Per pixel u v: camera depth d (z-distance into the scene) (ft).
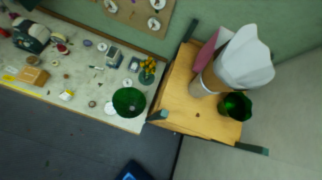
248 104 2.373
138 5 2.499
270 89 2.685
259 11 1.941
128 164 5.306
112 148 5.826
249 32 1.386
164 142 6.325
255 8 1.922
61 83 3.457
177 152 6.191
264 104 2.686
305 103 2.004
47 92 3.332
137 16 2.765
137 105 3.286
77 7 3.234
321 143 1.670
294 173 1.812
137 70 3.917
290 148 1.968
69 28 3.932
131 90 2.779
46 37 3.626
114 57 3.435
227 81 1.419
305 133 1.864
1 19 3.621
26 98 5.726
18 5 3.827
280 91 2.462
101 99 3.538
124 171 4.812
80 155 5.523
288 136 2.053
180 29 2.773
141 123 3.564
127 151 5.908
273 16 1.939
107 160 5.661
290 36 2.127
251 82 1.580
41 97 3.275
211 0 2.025
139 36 3.470
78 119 5.888
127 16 2.863
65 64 3.614
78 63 3.691
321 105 1.813
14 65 3.360
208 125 2.483
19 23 3.229
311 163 1.688
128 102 3.288
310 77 2.073
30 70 3.103
